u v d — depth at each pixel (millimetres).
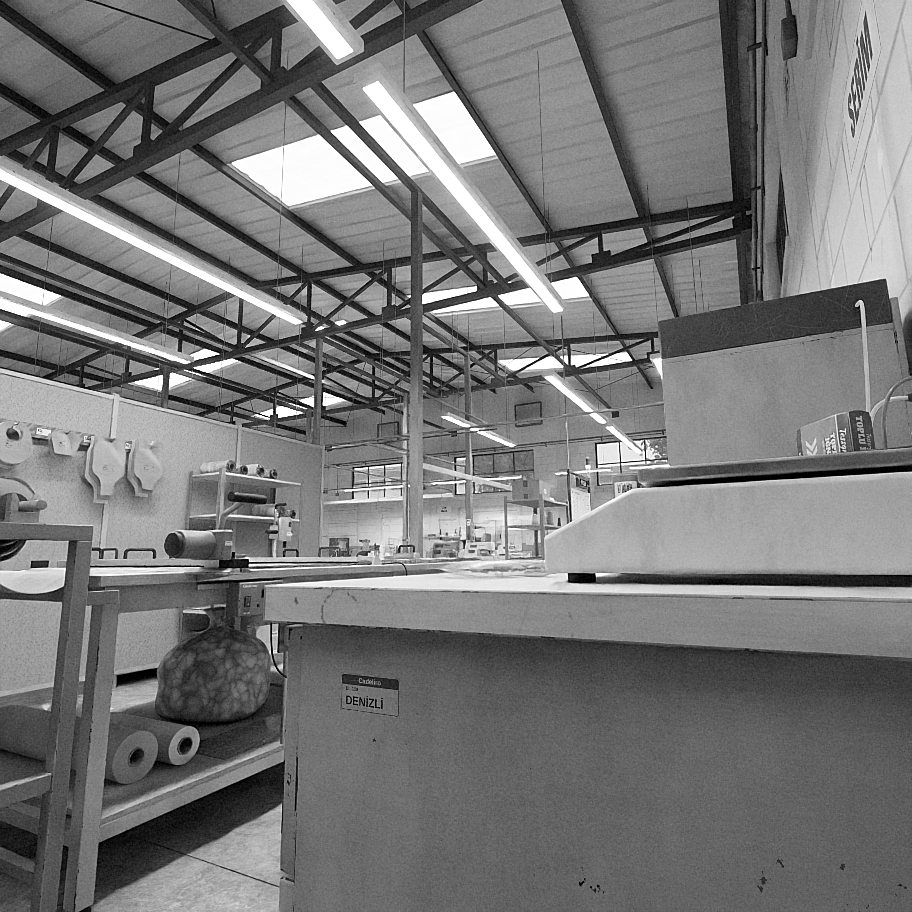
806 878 295
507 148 5759
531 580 518
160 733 1925
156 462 4296
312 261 8821
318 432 8488
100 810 1514
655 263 7831
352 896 414
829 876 290
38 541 3653
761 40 3430
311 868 434
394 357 13364
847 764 294
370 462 17420
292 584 490
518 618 371
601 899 338
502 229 3303
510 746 377
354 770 429
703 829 319
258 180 6808
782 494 399
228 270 9176
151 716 2502
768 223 4834
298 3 1932
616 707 350
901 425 1006
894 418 1013
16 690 3469
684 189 6160
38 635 3605
